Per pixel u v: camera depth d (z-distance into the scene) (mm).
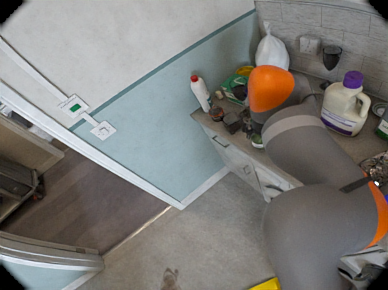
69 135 813
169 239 1633
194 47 914
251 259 1349
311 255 256
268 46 914
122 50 749
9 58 552
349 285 261
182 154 1330
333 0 647
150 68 859
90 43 671
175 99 1033
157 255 1579
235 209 1610
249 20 984
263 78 492
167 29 794
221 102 1123
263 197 1593
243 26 988
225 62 1069
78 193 2309
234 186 1733
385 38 596
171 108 1053
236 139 933
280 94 502
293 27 883
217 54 1009
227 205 1651
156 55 838
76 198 2271
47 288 1383
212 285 1321
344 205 271
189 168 1473
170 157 1281
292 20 856
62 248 1428
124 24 694
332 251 255
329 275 251
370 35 638
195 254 1494
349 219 260
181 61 921
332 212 267
